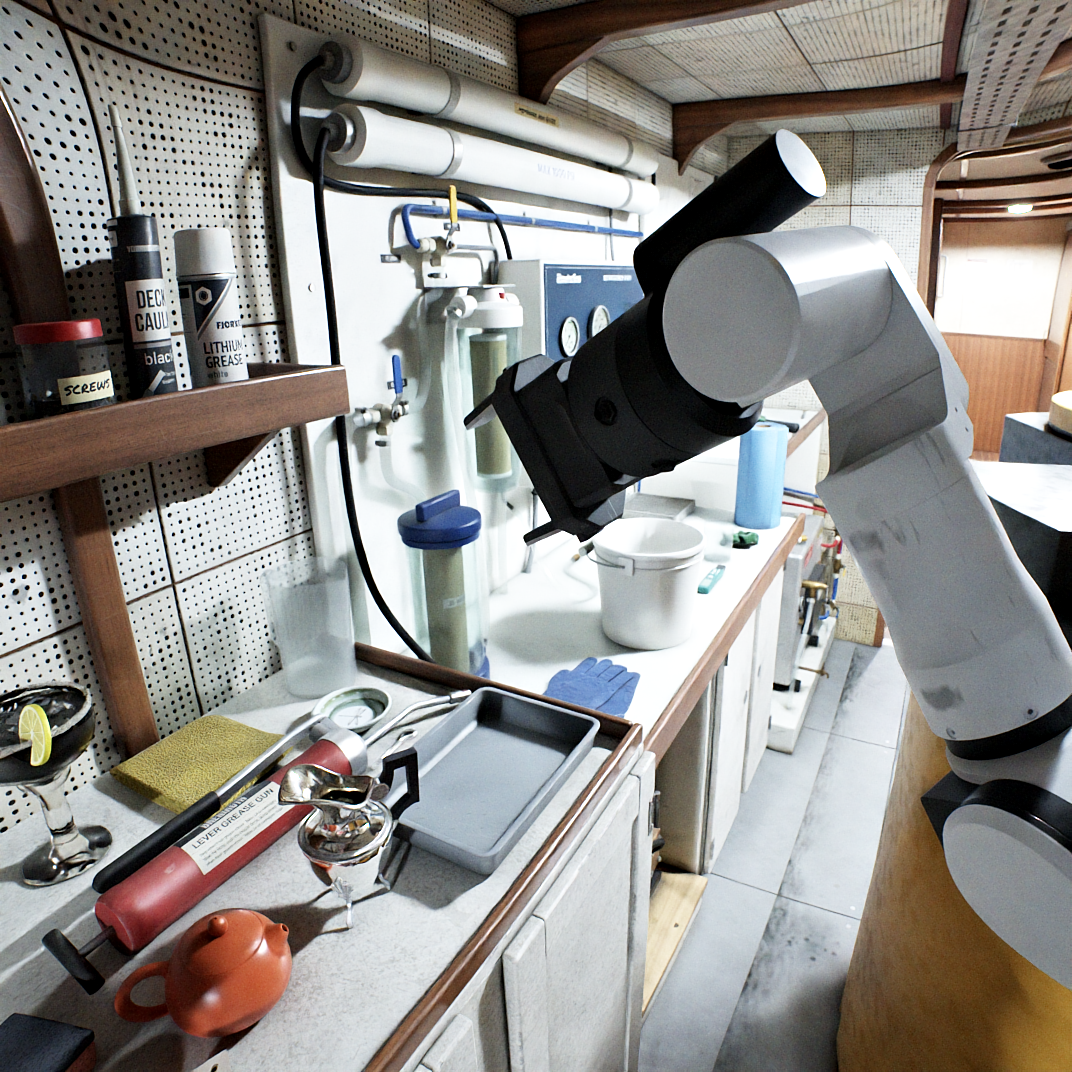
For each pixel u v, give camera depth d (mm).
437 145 1058
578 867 668
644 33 1268
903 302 324
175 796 728
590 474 428
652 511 1992
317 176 903
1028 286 5587
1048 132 2140
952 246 5787
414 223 1167
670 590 1242
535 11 1319
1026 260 5539
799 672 2551
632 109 1867
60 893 622
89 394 647
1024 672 281
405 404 1159
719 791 1659
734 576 1600
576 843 695
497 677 1212
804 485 2846
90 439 605
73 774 802
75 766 803
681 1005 1457
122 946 554
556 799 747
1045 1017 803
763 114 1980
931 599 294
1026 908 262
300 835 585
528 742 834
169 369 739
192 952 490
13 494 552
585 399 383
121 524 825
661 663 1244
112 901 545
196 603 933
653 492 2223
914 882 999
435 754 809
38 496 731
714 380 300
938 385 314
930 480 289
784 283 264
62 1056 470
